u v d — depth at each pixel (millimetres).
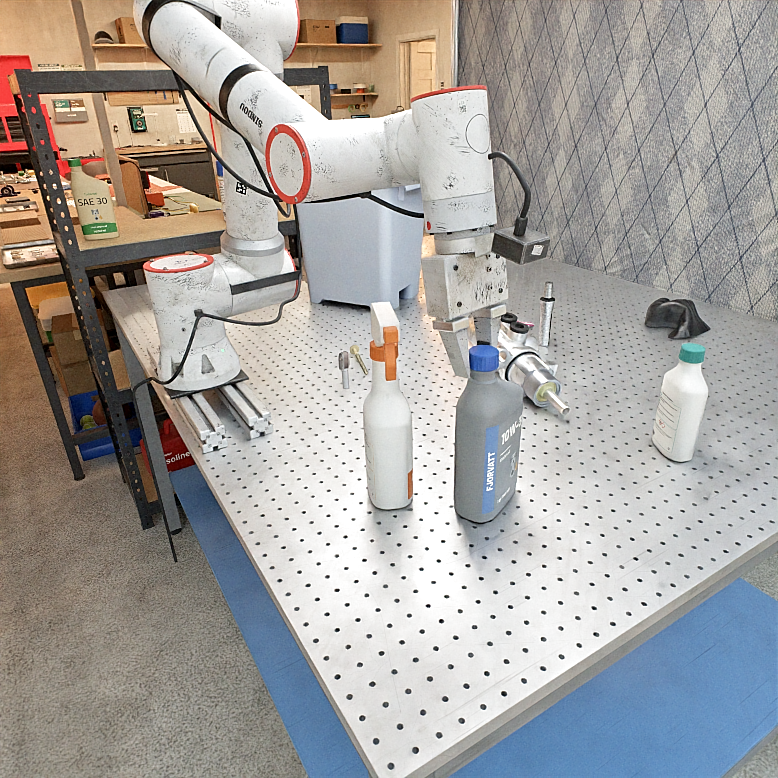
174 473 2082
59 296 3843
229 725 1488
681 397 839
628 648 661
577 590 664
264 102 638
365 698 554
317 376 1188
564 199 1816
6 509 2309
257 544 755
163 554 2053
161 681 1606
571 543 733
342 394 1114
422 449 935
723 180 1392
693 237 1492
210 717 1508
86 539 2136
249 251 1035
